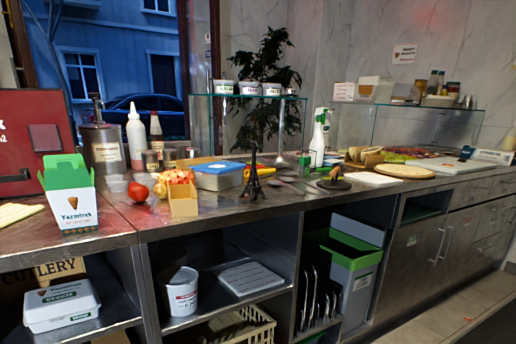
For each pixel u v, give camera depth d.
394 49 2.982
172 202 0.866
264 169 1.391
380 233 1.557
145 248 0.831
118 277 1.079
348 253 1.725
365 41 3.192
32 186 1.020
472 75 2.551
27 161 0.985
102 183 1.205
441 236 1.814
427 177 1.485
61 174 0.681
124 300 0.985
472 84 2.568
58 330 0.848
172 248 1.214
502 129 2.490
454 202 1.738
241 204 1.011
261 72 2.998
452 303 2.267
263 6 3.180
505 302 2.303
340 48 3.304
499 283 2.554
